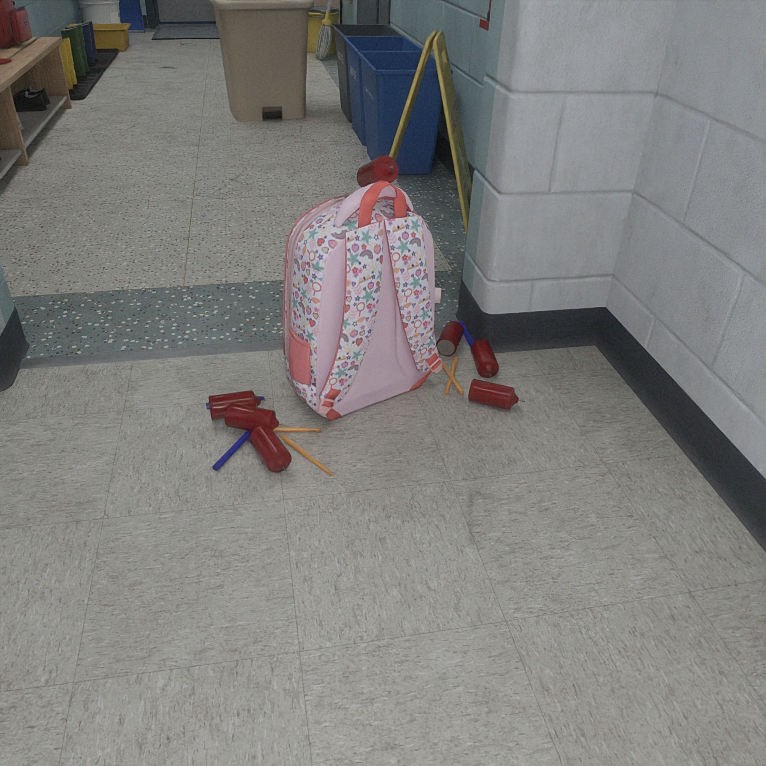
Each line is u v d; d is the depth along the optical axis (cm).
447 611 101.8
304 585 105.0
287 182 256.8
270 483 123.3
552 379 153.3
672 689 92.1
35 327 165.6
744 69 109.1
